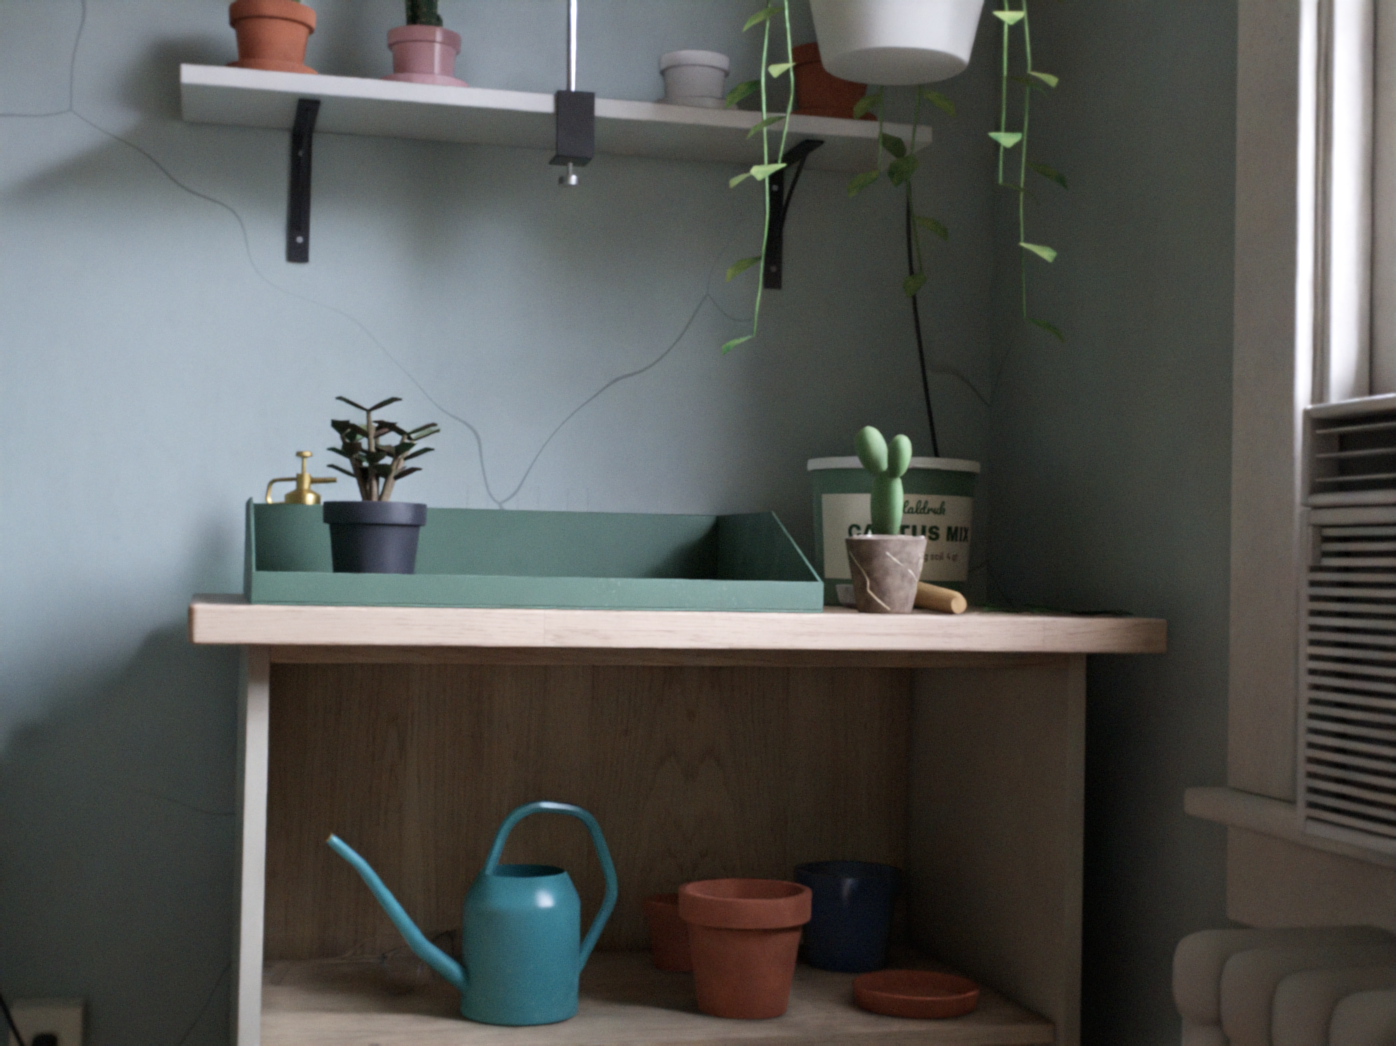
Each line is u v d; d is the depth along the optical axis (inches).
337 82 76.01
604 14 86.05
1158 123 74.91
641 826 83.88
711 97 81.50
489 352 84.46
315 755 80.43
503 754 82.42
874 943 79.95
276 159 82.31
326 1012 70.85
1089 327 80.33
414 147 83.80
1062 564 82.26
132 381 80.65
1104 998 77.37
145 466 80.71
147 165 80.97
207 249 81.52
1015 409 87.50
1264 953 50.26
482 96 77.45
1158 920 73.20
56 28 80.15
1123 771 76.31
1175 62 73.71
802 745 85.79
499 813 82.33
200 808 81.01
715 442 86.97
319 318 82.64
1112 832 77.08
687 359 86.71
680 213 86.76
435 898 81.57
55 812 79.55
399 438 83.40
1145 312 75.54
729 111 80.05
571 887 71.19
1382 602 53.64
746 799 85.09
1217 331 70.08
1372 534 52.47
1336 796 55.42
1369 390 63.79
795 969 80.16
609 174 85.97
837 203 88.65
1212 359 70.38
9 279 79.50
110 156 80.60
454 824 81.83
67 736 79.73
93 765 79.96
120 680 80.30
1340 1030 45.26
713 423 86.96
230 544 81.53
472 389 84.24
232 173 81.84
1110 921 77.05
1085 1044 78.91
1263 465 65.46
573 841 83.11
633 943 83.69
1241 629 66.56
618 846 83.60
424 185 83.88
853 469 79.11
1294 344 63.80
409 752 81.41
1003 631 67.69
